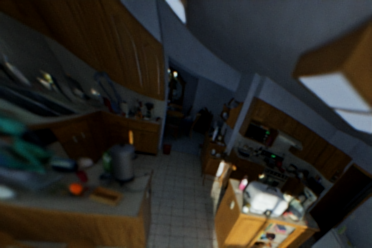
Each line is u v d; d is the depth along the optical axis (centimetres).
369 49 77.1
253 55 155.8
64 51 236.7
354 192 390.5
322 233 428.8
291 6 86.3
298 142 296.5
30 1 202.7
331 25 82.3
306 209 248.3
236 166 313.8
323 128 272.8
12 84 180.8
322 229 445.6
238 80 279.4
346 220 294.3
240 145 328.7
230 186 214.4
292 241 251.0
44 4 204.0
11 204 90.8
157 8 206.1
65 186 114.4
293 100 227.4
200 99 530.1
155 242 218.9
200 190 332.4
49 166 121.5
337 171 294.8
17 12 186.4
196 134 577.5
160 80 244.6
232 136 308.7
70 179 121.0
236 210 196.0
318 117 253.8
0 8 177.0
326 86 103.7
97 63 226.0
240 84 272.9
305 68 102.4
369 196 243.8
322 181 356.6
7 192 90.0
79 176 118.5
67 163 123.1
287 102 229.7
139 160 330.5
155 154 355.2
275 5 91.5
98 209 114.3
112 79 238.1
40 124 155.0
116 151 109.0
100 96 268.1
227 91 516.2
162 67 233.9
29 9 197.8
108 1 199.6
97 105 253.4
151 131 302.2
